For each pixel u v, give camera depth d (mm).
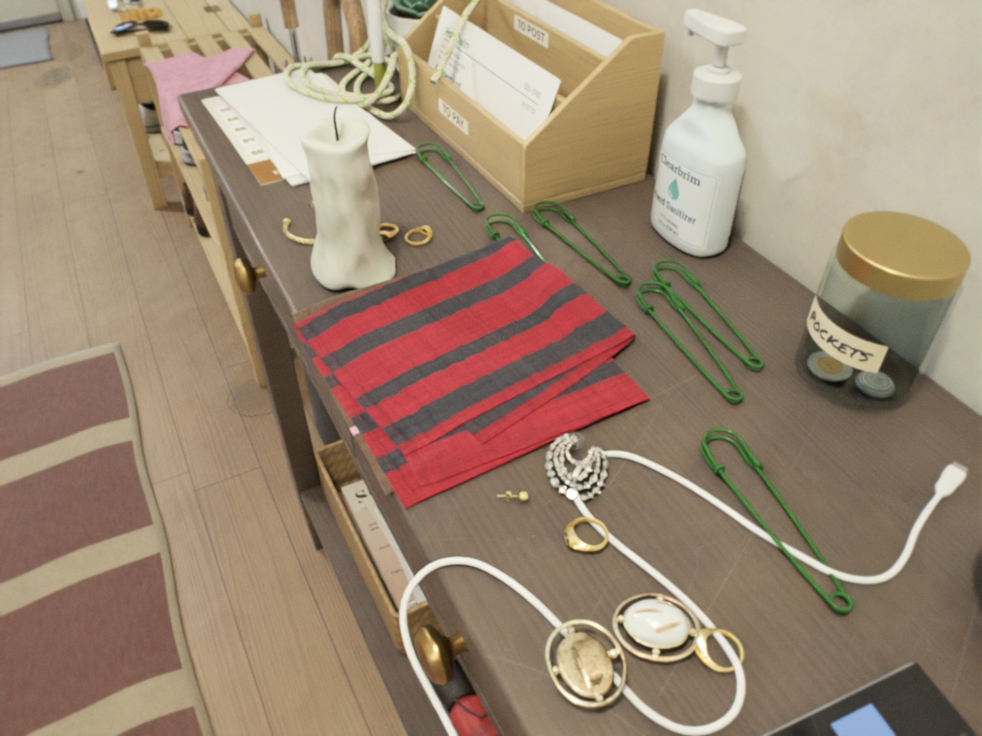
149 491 1417
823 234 551
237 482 1445
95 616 1224
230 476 1456
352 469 1207
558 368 481
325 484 1138
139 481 1434
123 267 1973
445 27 742
